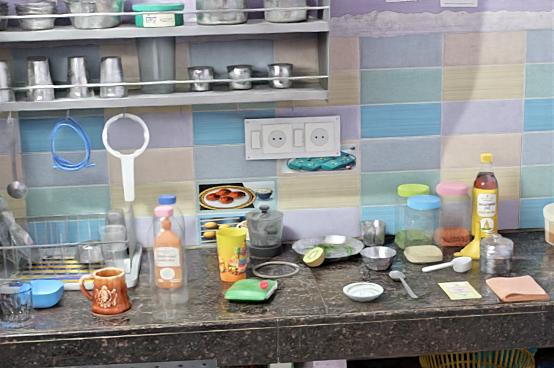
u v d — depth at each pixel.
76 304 2.344
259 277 2.502
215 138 2.689
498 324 2.279
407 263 2.582
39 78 2.431
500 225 2.832
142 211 2.722
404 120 2.725
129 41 2.599
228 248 2.446
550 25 2.696
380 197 2.776
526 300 2.296
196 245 2.760
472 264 2.561
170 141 2.679
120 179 2.693
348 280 2.463
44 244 2.498
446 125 2.740
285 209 2.761
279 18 2.456
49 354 2.195
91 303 2.348
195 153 2.695
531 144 2.778
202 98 2.464
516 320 2.281
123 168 2.522
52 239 2.718
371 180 2.761
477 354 2.770
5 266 2.415
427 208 2.540
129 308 2.293
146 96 2.495
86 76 2.494
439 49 2.684
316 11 2.636
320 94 2.490
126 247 2.646
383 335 2.259
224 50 2.630
